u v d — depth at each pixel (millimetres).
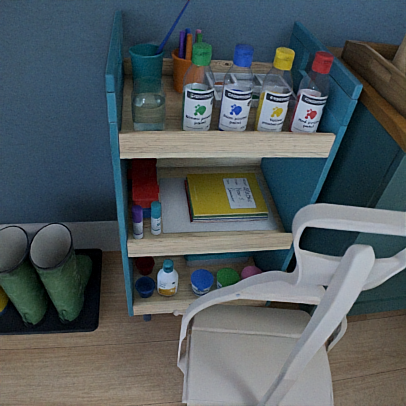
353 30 889
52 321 1131
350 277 346
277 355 708
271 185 1045
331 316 385
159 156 661
